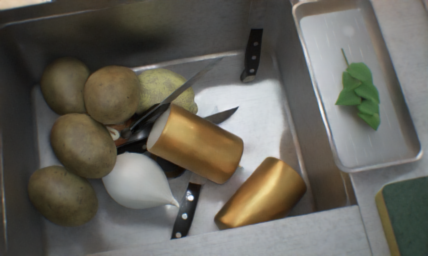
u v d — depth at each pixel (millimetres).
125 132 801
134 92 745
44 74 782
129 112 744
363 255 581
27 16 717
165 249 584
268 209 728
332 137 626
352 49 669
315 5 680
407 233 557
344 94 630
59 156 736
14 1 700
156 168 757
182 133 736
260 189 736
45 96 780
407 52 671
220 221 730
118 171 747
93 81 738
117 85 731
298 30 659
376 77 655
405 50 672
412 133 618
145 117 766
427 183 577
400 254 553
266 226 593
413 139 617
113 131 809
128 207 764
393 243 568
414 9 694
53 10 716
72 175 746
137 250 584
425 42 676
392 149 622
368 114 626
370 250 583
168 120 733
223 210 739
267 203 729
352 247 584
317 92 629
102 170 733
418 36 679
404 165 618
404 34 681
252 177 755
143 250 584
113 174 750
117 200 757
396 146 623
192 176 805
